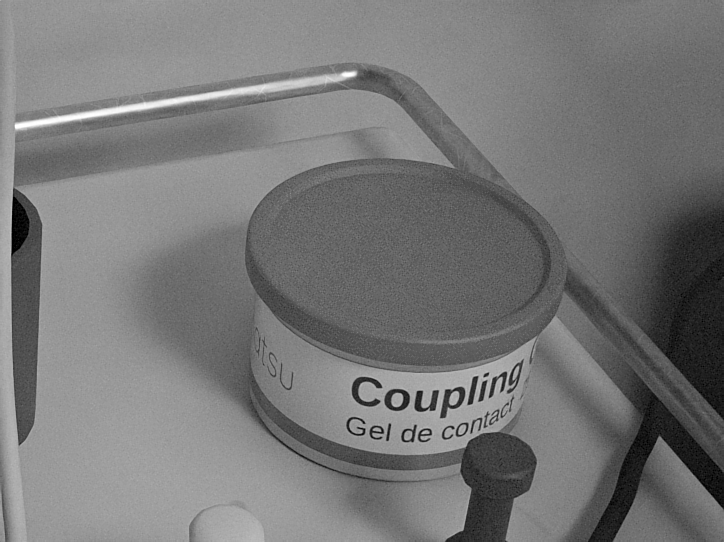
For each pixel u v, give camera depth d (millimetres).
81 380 685
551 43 898
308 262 644
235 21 833
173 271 734
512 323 622
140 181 776
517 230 663
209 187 775
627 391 1051
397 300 631
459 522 641
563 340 715
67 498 641
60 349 697
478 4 872
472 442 587
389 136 809
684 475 664
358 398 635
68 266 733
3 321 520
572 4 890
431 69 883
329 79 776
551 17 890
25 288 579
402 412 635
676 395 640
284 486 650
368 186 678
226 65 844
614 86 926
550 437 674
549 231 660
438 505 647
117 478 649
